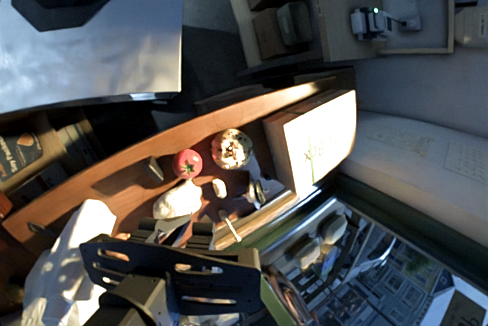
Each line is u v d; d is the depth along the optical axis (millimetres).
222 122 331
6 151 244
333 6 397
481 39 206
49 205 197
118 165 256
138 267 85
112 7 174
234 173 390
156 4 209
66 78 181
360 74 860
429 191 314
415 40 487
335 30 437
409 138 542
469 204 226
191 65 1017
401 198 399
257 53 974
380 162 482
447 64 413
